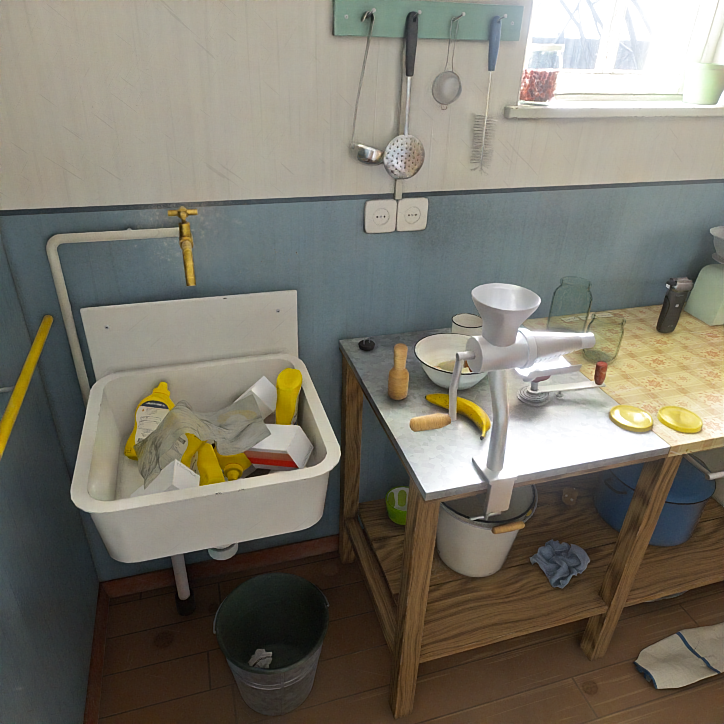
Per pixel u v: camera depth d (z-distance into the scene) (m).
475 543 1.504
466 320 1.549
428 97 1.337
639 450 1.171
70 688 1.332
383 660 1.622
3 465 1.079
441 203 1.475
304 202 1.373
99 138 1.187
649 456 1.182
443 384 1.337
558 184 1.546
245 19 1.159
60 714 1.238
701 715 1.512
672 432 1.228
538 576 1.607
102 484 1.143
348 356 1.481
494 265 1.612
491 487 1.069
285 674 1.354
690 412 1.280
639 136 1.545
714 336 1.641
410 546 1.187
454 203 1.486
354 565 1.910
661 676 1.554
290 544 1.910
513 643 1.678
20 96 1.115
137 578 1.784
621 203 1.633
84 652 1.492
